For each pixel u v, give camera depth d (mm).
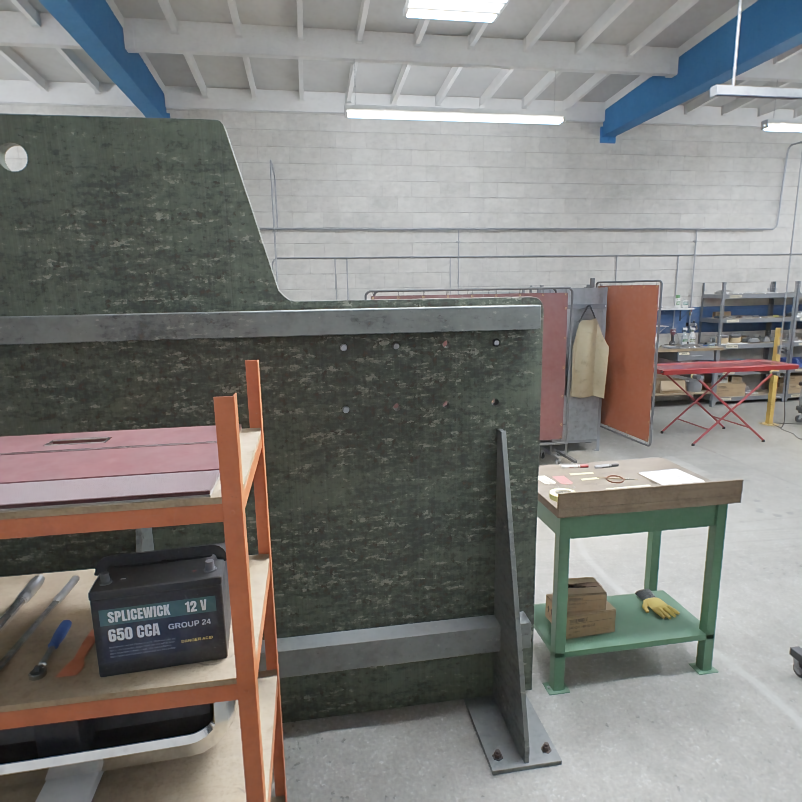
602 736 2317
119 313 1985
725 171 8414
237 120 7221
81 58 6234
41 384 1987
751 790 2059
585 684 2621
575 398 6162
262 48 5660
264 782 1269
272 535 2228
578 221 8193
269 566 1703
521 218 8049
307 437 2177
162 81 6872
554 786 2089
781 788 2065
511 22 5706
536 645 2911
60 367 1987
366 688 2423
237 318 1966
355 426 2200
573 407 6178
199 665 1225
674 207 8390
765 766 2160
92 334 1900
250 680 1186
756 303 8906
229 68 6569
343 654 2275
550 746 2246
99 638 1173
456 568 2386
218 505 1109
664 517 2506
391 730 2367
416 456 2264
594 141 8013
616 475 2726
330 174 7524
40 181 1870
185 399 2076
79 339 1896
